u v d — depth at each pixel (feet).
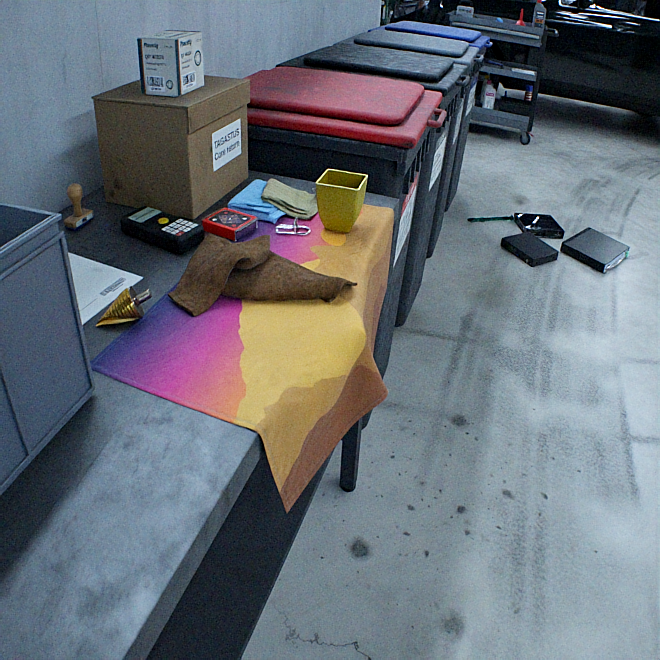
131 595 1.528
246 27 5.955
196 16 4.987
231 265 2.729
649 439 6.063
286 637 4.122
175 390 2.251
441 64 6.507
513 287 8.691
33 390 1.846
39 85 3.402
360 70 6.129
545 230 10.204
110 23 3.914
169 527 1.732
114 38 4.000
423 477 5.516
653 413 6.431
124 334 2.536
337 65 6.186
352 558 4.735
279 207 3.631
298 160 4.567
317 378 2.449
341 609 4.343
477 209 11.160
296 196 3.800
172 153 3.387
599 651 4.067
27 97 3.328
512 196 11.925
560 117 18.766
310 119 4.357
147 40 3.238
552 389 6.719
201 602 3.539
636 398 6.649
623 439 6.052
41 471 1.858
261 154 4.643
